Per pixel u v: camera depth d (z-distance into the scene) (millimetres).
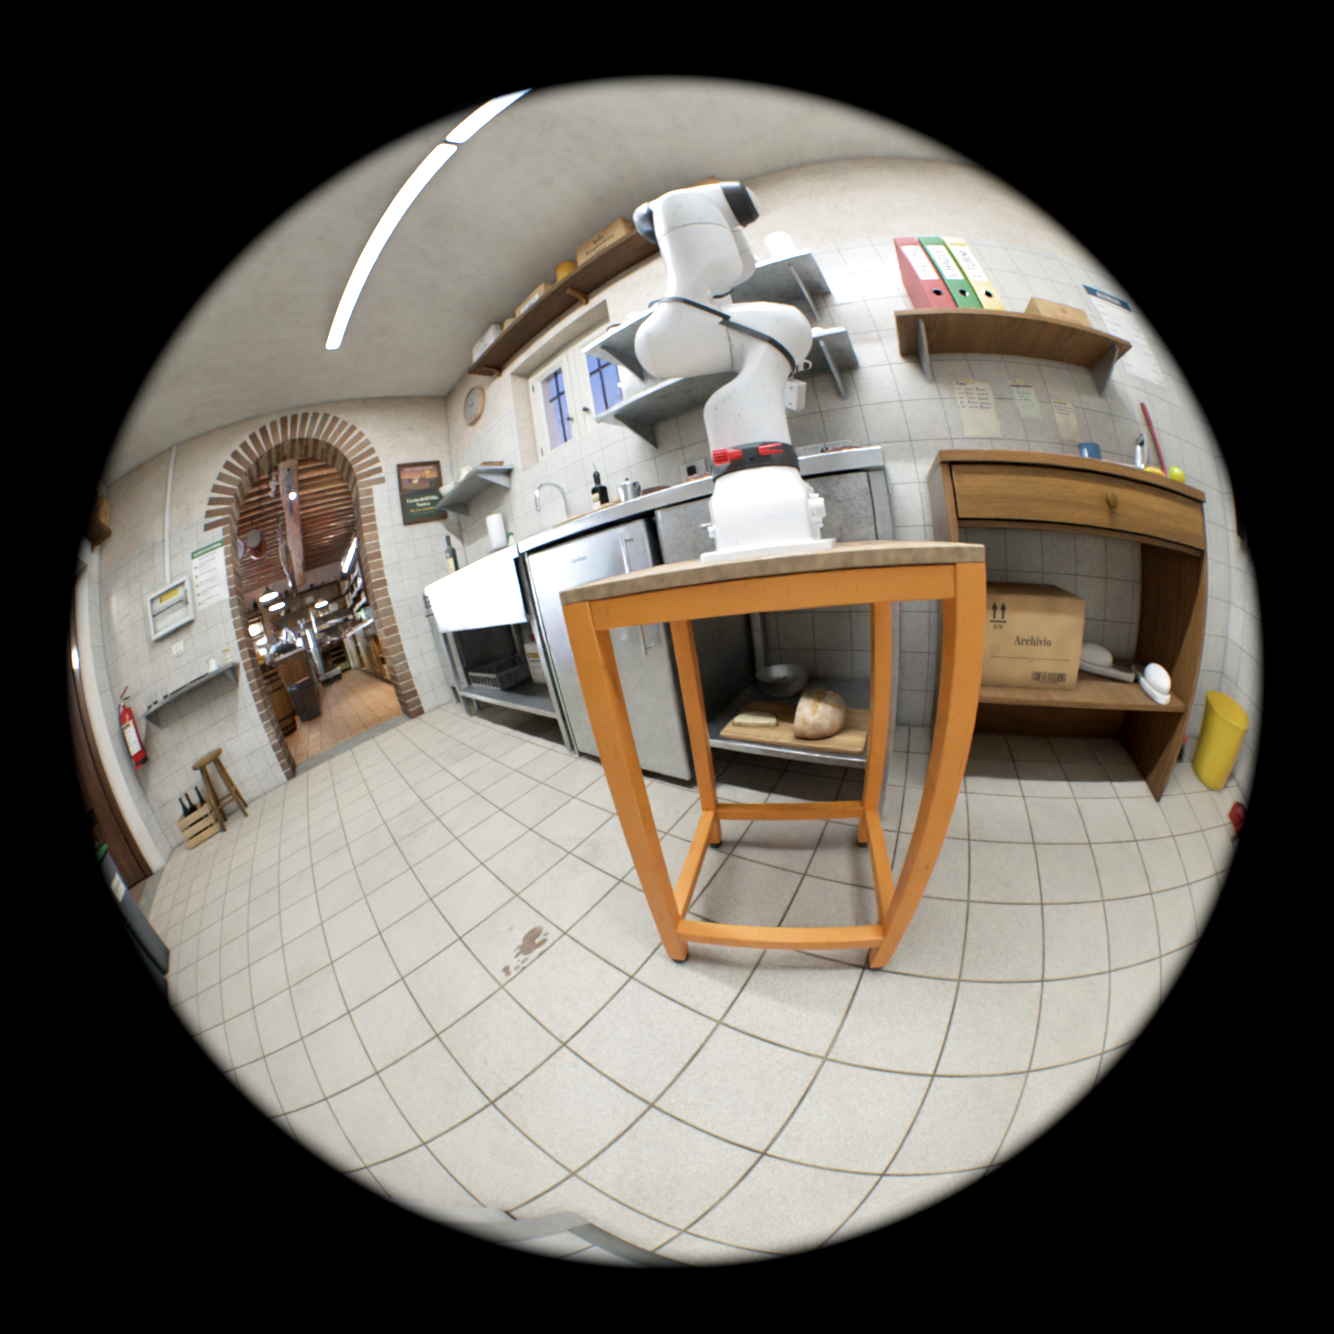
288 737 2564
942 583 258
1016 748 869
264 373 664
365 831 1076
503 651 2489
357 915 663
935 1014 308
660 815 1066
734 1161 160
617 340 1086
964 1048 212
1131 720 528
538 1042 408
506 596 1397
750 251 362
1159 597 341
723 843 904
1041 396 487
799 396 737
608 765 432
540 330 1481
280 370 761
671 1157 181
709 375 973
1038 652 617
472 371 1686
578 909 749
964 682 275
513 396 1811
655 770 1223
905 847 714
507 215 600
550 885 833
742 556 343
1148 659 432
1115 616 565
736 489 365
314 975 405
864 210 406
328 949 510
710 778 816
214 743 1057
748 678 1467
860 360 838
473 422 2094
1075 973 177
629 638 1079
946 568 252
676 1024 446
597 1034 433
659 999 504
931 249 308
